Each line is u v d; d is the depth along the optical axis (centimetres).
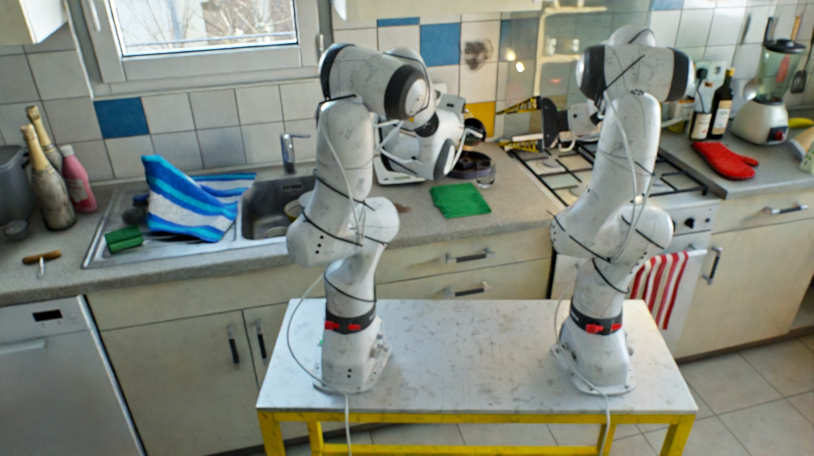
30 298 148.2
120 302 159.7
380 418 126.6
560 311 152.2
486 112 221.9
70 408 170.1
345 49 108.3
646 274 192.3
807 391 231.7
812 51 245.4
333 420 127.2
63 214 170.6
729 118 246.1
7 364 157.5
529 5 171.8
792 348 253.4
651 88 108.9
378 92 103.9
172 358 173.5
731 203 198.8
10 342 154.4
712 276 209.2
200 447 194.7
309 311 153.3
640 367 134.2
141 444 187.9
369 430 218.8
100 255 161.2
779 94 215.2
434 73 209.0
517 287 193.5
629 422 125.7
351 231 118.8
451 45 205.3
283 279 169.2
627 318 149.3
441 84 207.7
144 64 184.6
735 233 206.8
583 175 209.6
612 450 209.4
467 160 207.3
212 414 188.6
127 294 159.0
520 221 175.0
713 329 231.7
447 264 176.1
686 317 223.6
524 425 219.8
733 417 221.2
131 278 152.5
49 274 152.8
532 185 194.7
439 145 140.0
